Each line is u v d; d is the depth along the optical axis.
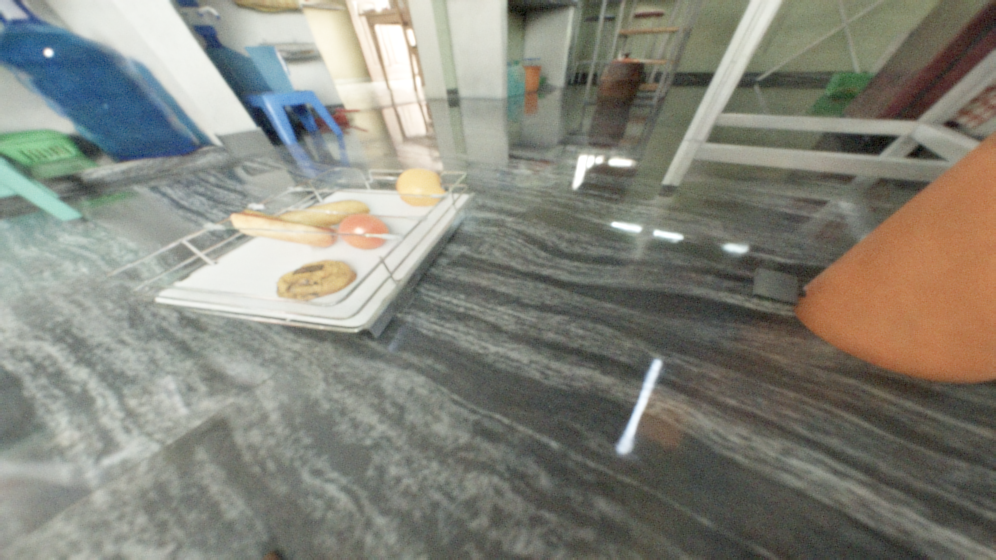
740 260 0.519
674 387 0.328
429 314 0.431
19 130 1.092
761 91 2.402
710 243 0.566
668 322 0.407
